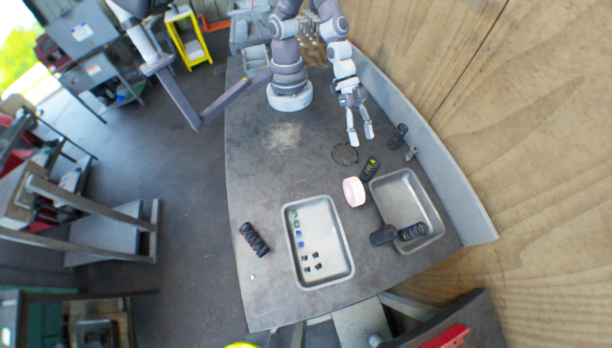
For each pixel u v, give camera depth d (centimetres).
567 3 8.4
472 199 33.2
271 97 55.3
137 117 193.4
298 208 42.1
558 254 17.5
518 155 23.7
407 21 38.3
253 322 30.8
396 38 44.9
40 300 30.0
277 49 42.5
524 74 18.6
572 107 13.1
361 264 36.6
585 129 12.1
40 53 144.3
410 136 49.7
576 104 12.5
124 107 208.3
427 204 40.4
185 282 107.3
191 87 217.5
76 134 187.9
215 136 170.7
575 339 11.7
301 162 48.8
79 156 164.4
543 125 18.1
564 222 16.6
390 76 54.5
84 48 129.3
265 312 31.9
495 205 30.4
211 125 178.5
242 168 47.9
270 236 39.5
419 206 42.4
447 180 39.7
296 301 33.1
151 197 138.0
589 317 10.5
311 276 35.3
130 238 105.3
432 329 29.1
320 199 42.0
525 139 21.7
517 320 24.4
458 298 44.0
